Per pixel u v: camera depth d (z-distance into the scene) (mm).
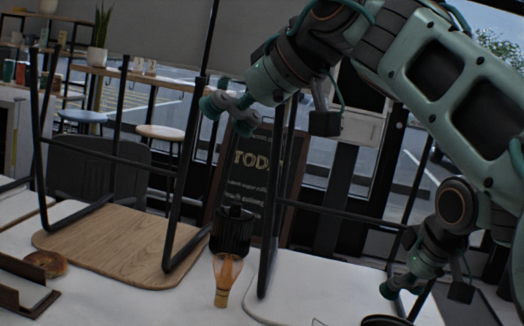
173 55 3178
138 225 1188
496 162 210
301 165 2745
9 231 982
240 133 526
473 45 257
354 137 2833
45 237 983
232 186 2791
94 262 932
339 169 2912
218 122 3045
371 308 983
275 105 482
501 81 225
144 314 807
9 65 3099
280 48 431
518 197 192
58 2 3243
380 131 2809
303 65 426
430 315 1012
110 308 797
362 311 962
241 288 993
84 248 983
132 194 2047
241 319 866
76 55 3003
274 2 3016
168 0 3118
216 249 1113
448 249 527
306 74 432
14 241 943
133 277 912
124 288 881
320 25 400
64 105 3003
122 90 1282
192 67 3165
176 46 3163
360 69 357
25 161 2240
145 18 3162
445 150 250
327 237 3000
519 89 213
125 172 1980
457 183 489
